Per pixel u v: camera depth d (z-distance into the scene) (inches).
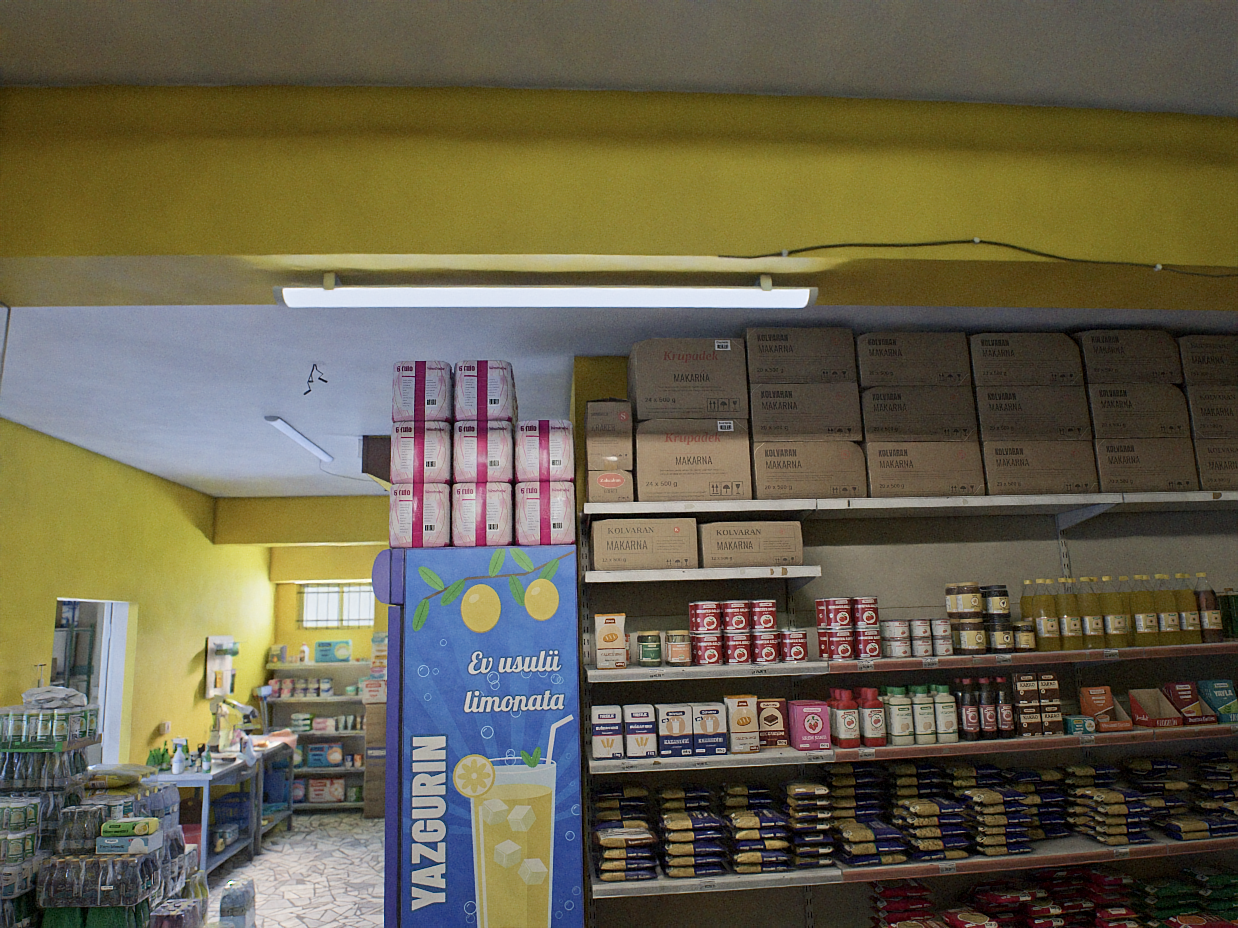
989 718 116.98
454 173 67.36
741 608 117.25
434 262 67.33
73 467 194.36
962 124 72.20
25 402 158.30
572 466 118.21
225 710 279.08
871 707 115.90
